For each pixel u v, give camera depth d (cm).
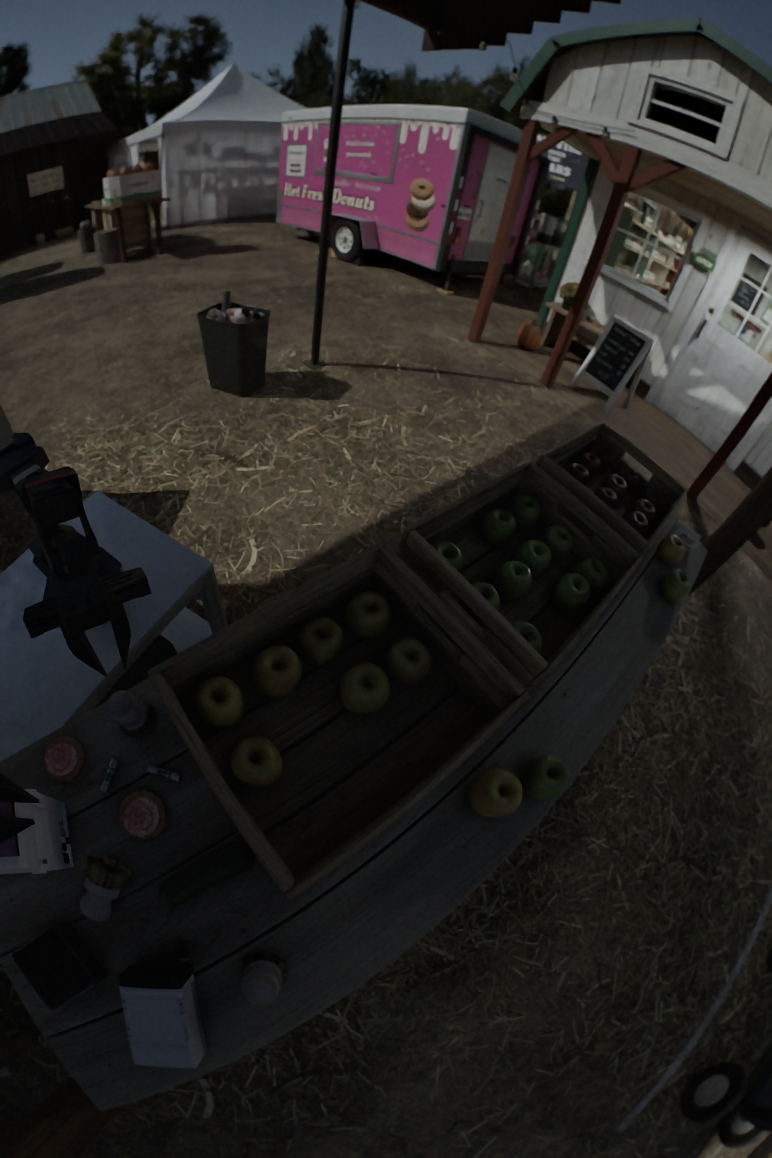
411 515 190.3
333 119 138.1
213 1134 46.7
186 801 53.7
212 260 455.2
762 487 90.3
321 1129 51.7
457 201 331.7
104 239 429.0
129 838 49.1
